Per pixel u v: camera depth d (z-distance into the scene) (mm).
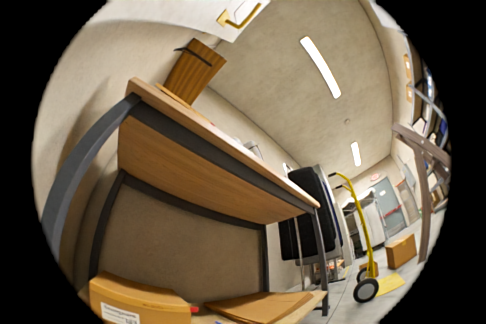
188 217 790
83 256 200
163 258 535
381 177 3047
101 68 151
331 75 1595
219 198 748
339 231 1147
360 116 2141
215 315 332
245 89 1992
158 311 154
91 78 137
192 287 530
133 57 257
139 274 387
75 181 111
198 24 153
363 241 1922
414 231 767
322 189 1312
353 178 4006
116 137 520
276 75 1784
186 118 364
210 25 204
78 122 166
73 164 107
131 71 310
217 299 562
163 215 677
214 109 1703
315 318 357
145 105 303
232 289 672
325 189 1544
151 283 399
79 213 263
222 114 1787
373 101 1783
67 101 89
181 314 184
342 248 1786
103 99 246
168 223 674
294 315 285
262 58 1586
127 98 252
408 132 518
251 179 502
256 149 1007
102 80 187
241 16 372
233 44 1422
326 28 1023
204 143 415
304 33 1187
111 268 293
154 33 247
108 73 194
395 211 2170
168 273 500
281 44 1387
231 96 2087
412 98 658
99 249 279
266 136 2609
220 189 669
